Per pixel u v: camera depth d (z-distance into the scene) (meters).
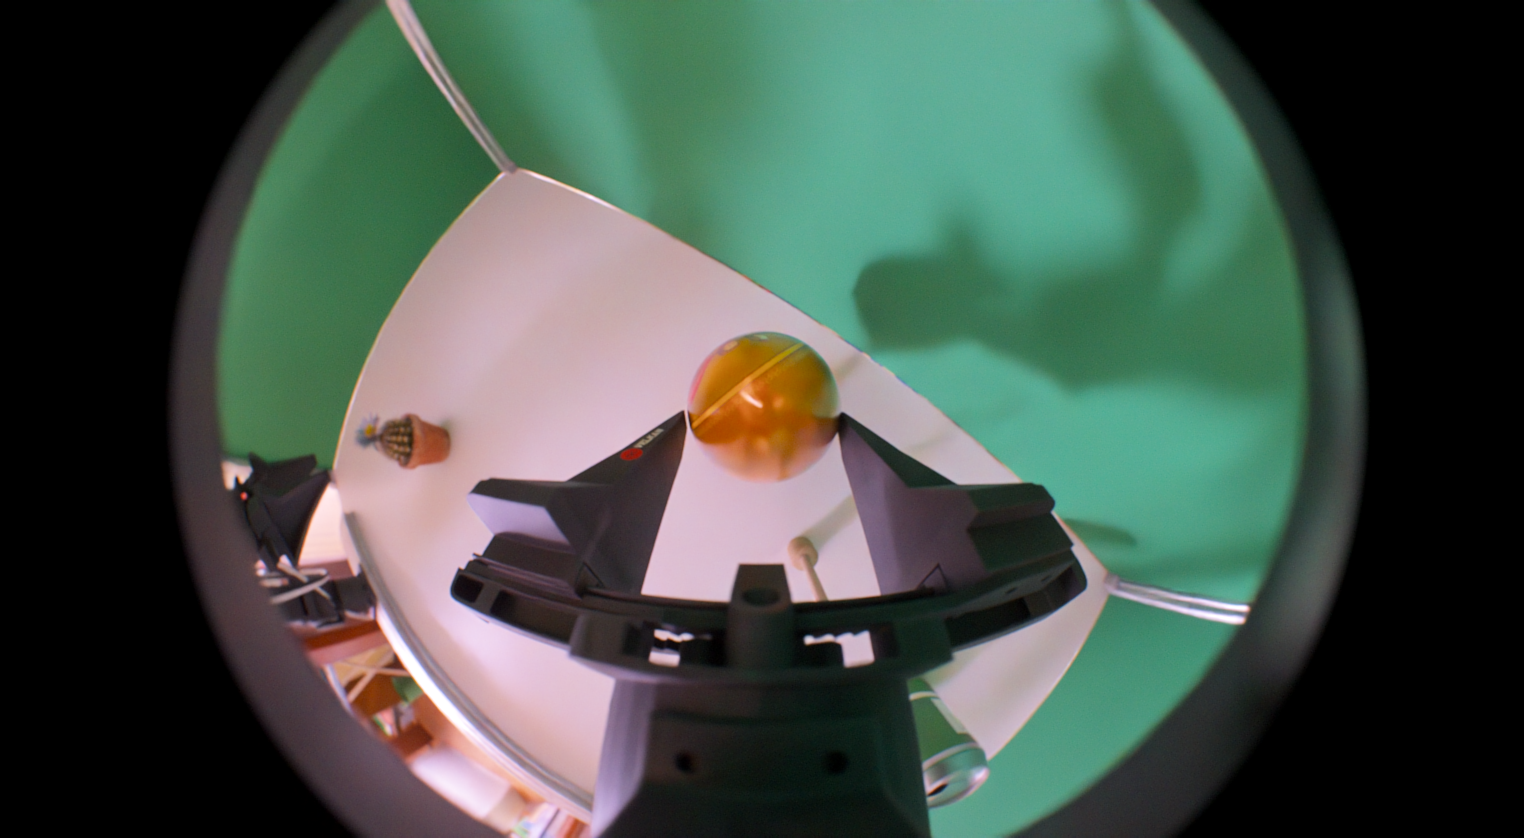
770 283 0.241
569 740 0.162
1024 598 0.050
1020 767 0.109
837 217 0.136
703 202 0.188
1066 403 0.123
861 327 0.214
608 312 0.248
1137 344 0.066
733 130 0.114
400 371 0.233
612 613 0.052
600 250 0.261
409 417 0.175
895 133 0.077
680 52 0.075
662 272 0.256
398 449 0.153
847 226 0.138
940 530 0.060
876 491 0.092
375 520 0.192
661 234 0.265
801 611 0.057
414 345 0.240
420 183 0.179
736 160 0.134
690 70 0.085
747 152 0.125
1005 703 0.178
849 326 0.223
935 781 0.075
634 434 0.228
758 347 0.095
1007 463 0.222
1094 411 0.109
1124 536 0.144
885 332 0.199
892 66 0.053
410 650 0.137
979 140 0.060
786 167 0.123
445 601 0.185
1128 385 0.081
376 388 0.227
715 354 0.104
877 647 0.052
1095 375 0.095
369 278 0.181
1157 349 0.058
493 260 0.261
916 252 0.124
